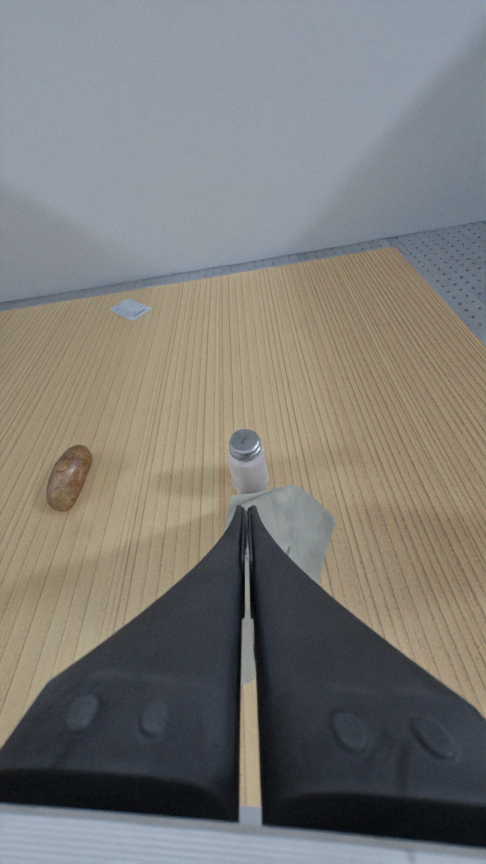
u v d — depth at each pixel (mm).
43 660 312
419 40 512
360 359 513
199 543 361
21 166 635
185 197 686
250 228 743
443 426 408
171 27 494
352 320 582
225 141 609
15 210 701
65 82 540
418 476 370
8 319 820
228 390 516
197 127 591
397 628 283
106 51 513
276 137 606
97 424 515
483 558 307
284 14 486
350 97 563
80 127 588
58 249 775
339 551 332
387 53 522
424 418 420
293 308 640
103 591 345
